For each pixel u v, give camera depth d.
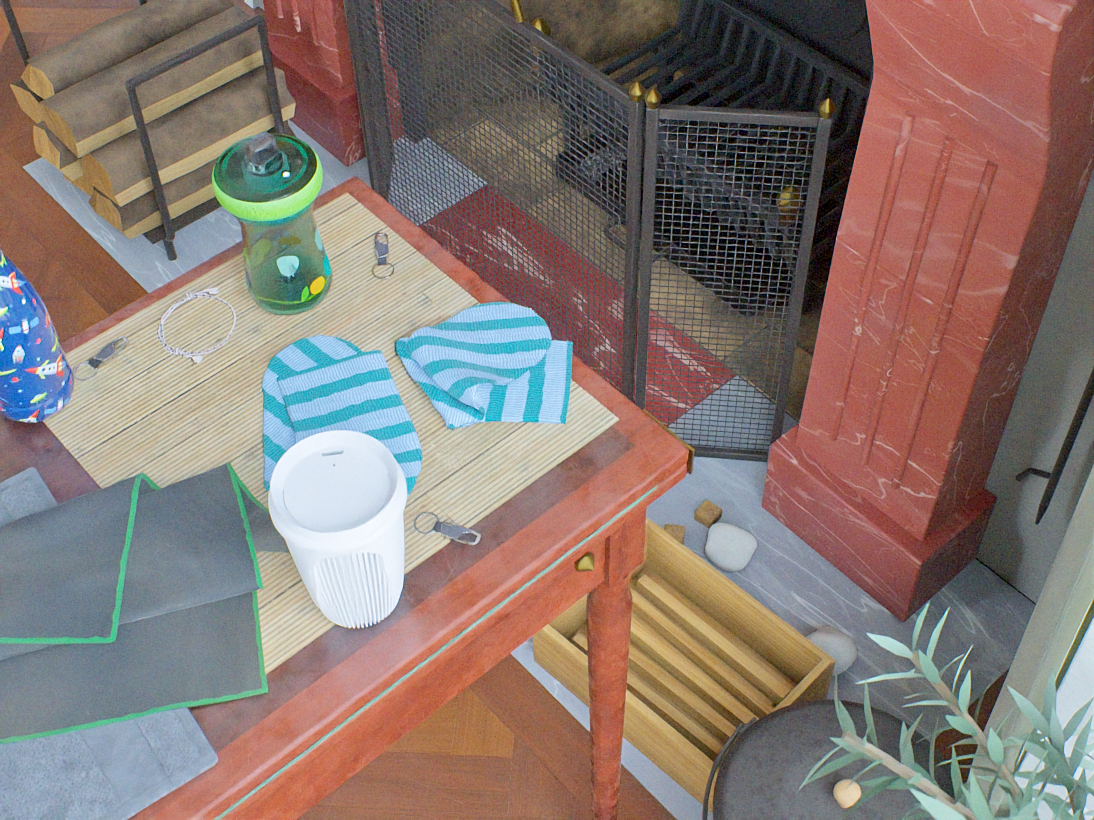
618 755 1.529
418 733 1.840
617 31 2.642
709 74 2.481
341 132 2.447
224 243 2.398
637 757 1.813
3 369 1.122
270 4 2.457
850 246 1.652
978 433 1.729
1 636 1.041
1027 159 1.401
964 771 1.791
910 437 1.736
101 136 2.238
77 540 1.089
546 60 2.313
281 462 0.981
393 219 1.324
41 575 1.077
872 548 1.880
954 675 1.873
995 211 1.467
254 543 1.086
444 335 1.211
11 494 1.135
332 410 1.176
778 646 1.840
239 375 1.210
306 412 1.175
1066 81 1.301
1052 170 1.402
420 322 1.243
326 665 1.039
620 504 1.127
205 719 1.015
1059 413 1.709
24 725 1.009
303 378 1.198
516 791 1.788
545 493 1.129
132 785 0.981
